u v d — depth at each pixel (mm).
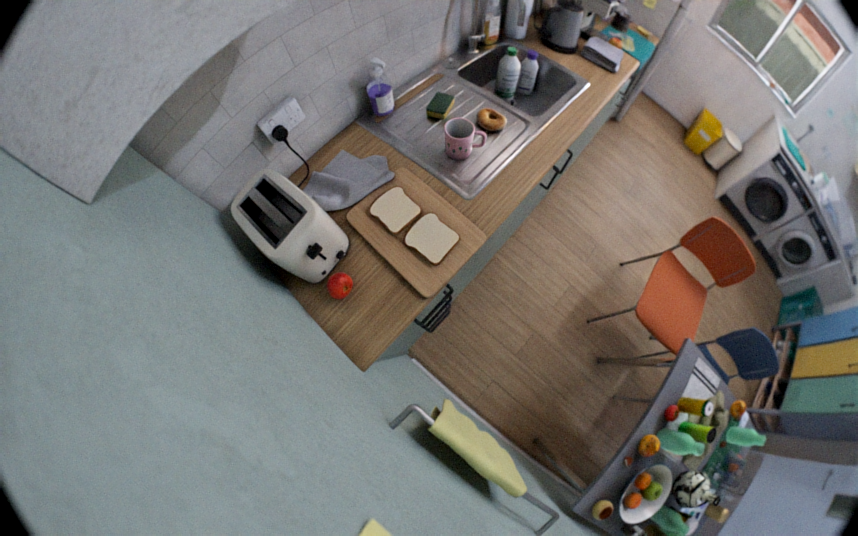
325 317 675
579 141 1135
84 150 117
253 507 128
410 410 478
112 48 84
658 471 615
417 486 335
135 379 121
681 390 712
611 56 853
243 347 305
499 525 360
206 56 182
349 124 837
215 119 466
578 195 1727
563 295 1559
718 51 1077
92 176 141
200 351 222
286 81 548
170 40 134
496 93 1025
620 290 1549
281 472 184
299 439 248
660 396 716
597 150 1826
